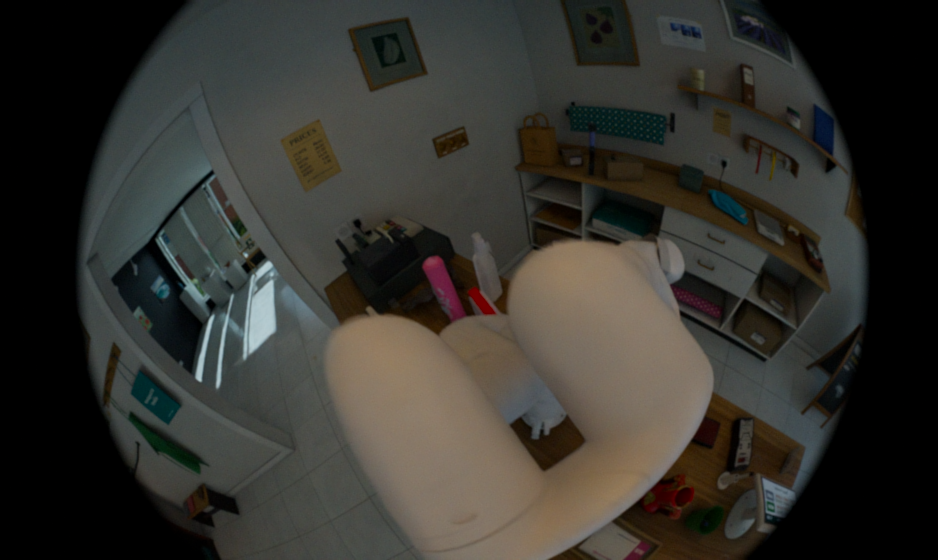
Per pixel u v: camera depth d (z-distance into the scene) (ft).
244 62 1.451
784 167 1.443
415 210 4.665
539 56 4.487
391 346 0.365
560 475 0.305
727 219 2.682
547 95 5.235
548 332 0.363
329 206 3.518
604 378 0.296
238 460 3.066
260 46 1.472
